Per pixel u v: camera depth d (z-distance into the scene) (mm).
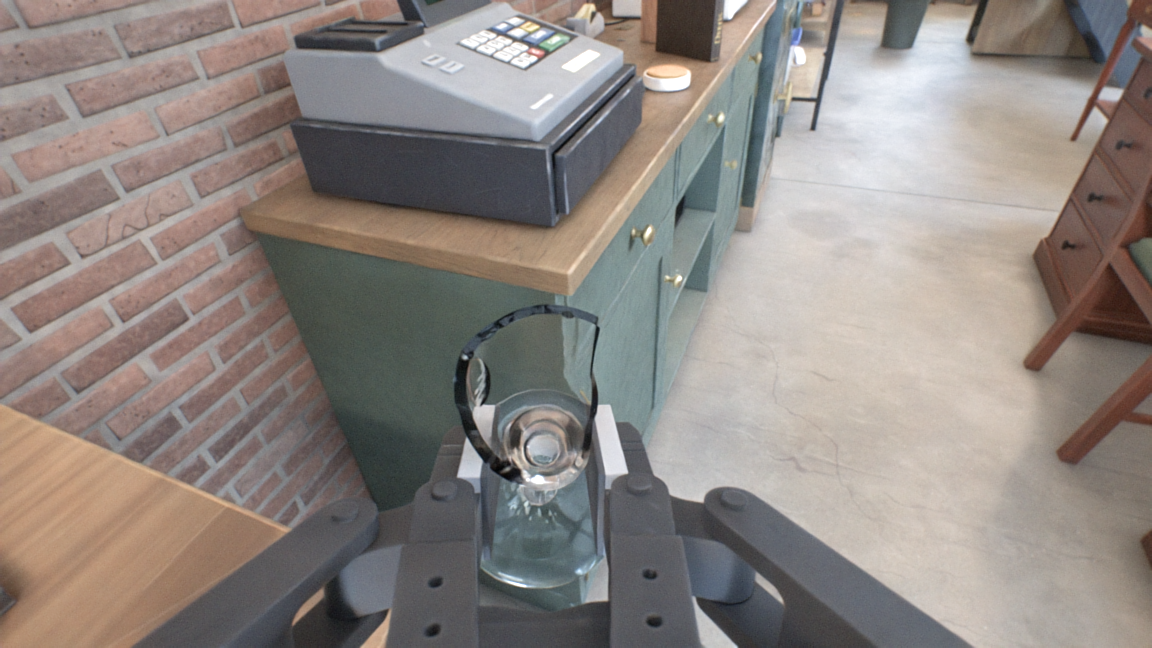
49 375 629
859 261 2232
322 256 792
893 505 1384
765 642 106
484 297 713
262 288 857
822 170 2906
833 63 4437
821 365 1780
